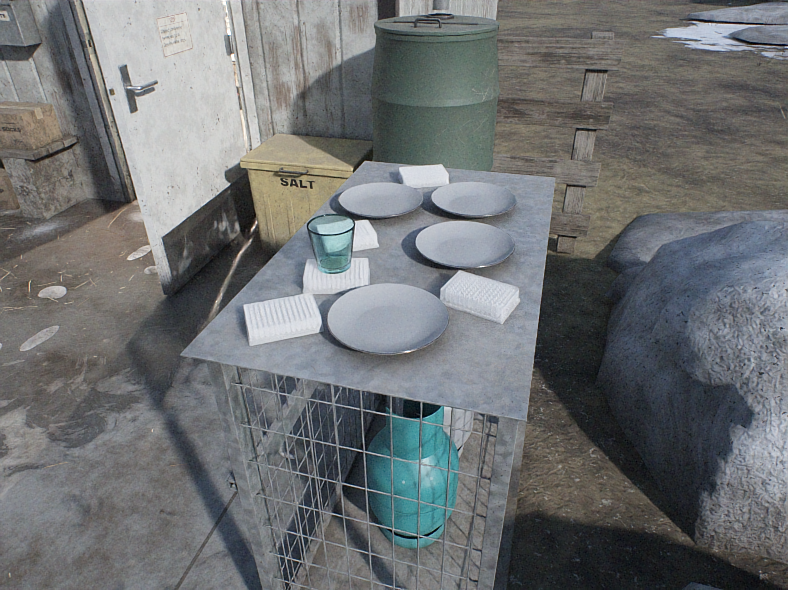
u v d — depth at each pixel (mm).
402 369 882
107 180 3862
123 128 2405
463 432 1790
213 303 2822
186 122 2798
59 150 3696
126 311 2771
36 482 1907
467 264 1139
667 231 3272
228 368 961
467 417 1768
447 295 1060
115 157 3733
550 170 2971
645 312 2097
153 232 2671
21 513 1805
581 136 2860
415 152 2411
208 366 948
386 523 1565
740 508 1631
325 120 3181
